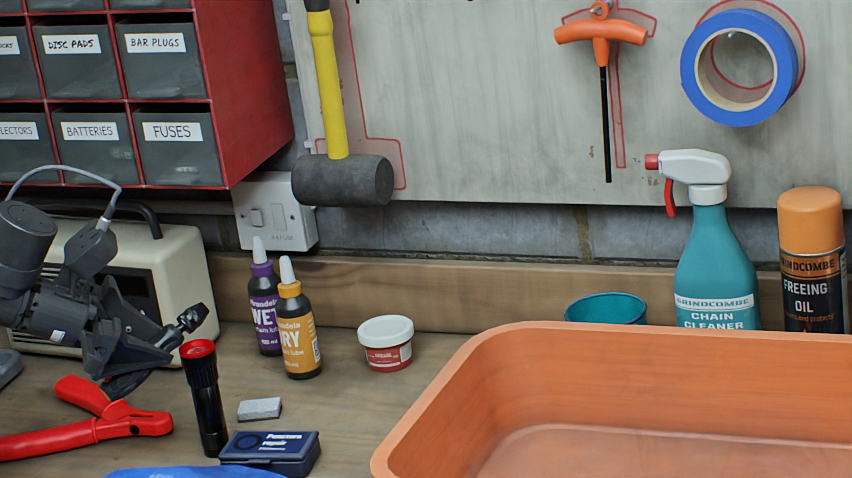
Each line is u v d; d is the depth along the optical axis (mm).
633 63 1964
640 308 2032
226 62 2051
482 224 2155
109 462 2022
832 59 1882
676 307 1985
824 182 1937
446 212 2167
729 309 1953
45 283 1880
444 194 2111
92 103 2191
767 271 2037
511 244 2151
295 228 2209
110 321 1887
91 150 2192
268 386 2140
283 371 2170
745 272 1946
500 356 1842
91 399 2121
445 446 1743
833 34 1872
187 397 2141
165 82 2105
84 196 2353
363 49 2077
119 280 2177
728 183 1978
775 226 2021
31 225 1837
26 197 2259
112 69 2182
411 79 2070
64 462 2035
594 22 1926
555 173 2049
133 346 1894
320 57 2040
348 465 1946
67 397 2155
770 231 2025
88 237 1866
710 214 1932
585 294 2114
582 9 1962
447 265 2169
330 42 2036
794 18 1880
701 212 1935
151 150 2114
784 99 1861
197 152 2182
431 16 2030
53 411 2154
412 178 2118
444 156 2092
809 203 1894
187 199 2296
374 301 2224
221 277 2293
